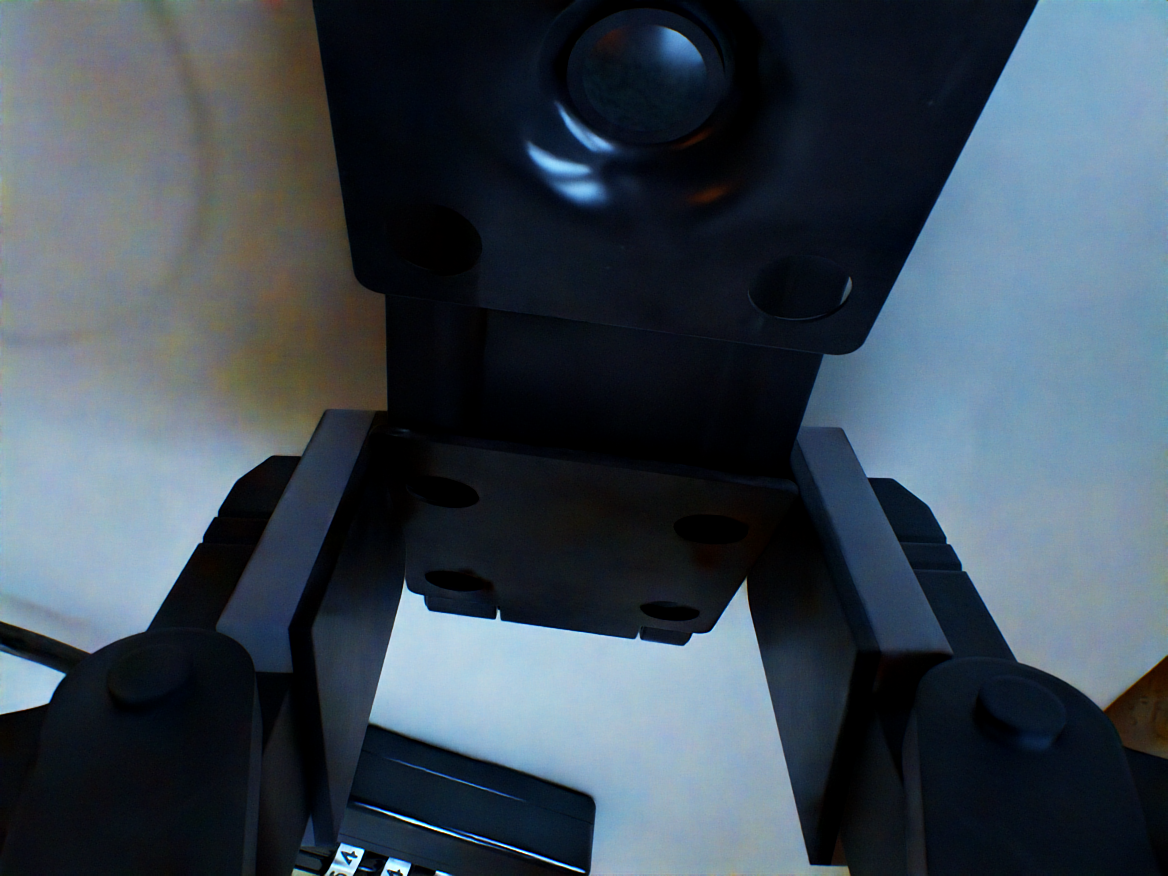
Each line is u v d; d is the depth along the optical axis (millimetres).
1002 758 59
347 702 82
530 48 59
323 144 94
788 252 67
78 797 54
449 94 60
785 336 74
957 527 121
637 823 186
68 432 126
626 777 174
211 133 94
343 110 62
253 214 100
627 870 201
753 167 63
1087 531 120
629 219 67
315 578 74
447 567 115
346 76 60
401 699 163
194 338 113
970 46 53
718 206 65
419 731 170
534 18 56
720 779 171
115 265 107
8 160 99
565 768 174
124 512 136
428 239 80
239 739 58
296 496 84
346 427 95
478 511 99
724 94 62
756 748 163
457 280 74
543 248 70
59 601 153
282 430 122
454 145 63
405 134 63
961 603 81
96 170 98
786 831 182
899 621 72
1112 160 87
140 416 123
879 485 97
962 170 89
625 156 67
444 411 92
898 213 63
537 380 88
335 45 58
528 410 90
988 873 52
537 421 91
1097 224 92
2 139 97
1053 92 84
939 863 52
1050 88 83
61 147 97
